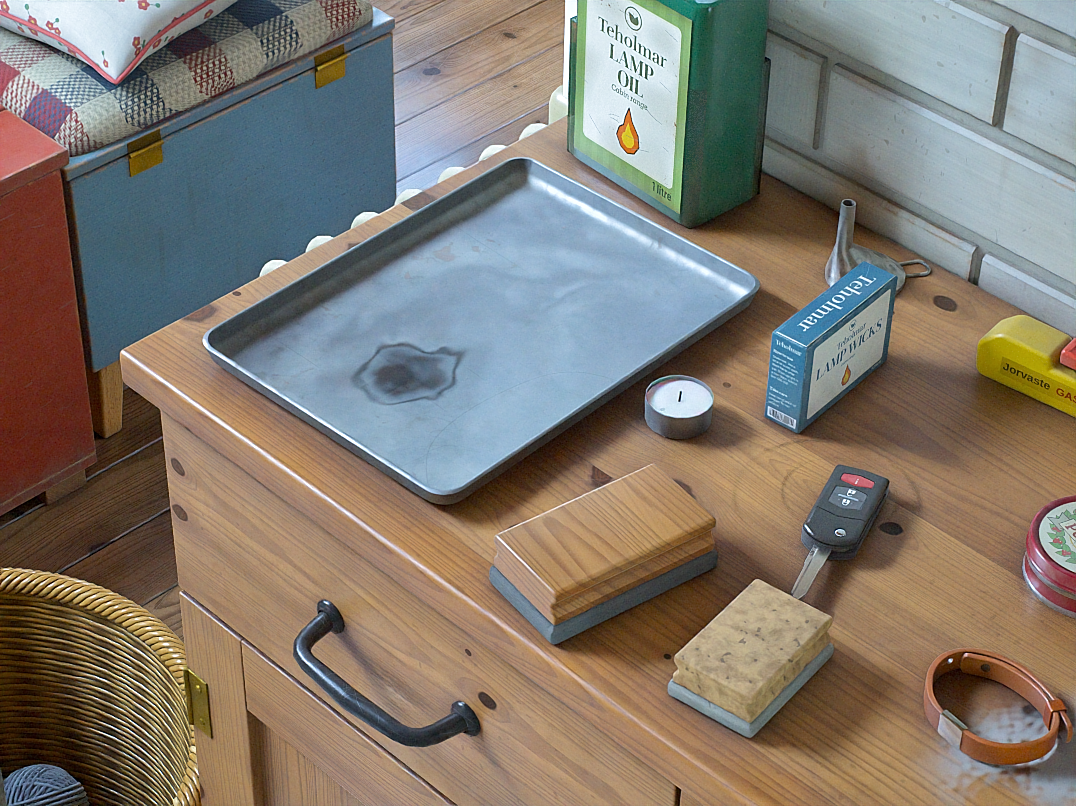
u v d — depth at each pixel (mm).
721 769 1146
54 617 1996
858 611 1232
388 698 1370
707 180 1474
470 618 1237
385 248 1459
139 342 1395
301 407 1326
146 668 1969
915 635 1219
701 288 1440
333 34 2527
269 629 1439
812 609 1193
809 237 1488
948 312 1430
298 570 1379
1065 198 1375
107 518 2476
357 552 1292
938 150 1429
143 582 2403
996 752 1144
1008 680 1187
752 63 1446
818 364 1320
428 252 1464
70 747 2078
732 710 1160
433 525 1277
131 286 2477
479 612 1229
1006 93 1381
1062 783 1142
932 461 1324
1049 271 1412
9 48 2432
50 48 2428
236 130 2480
